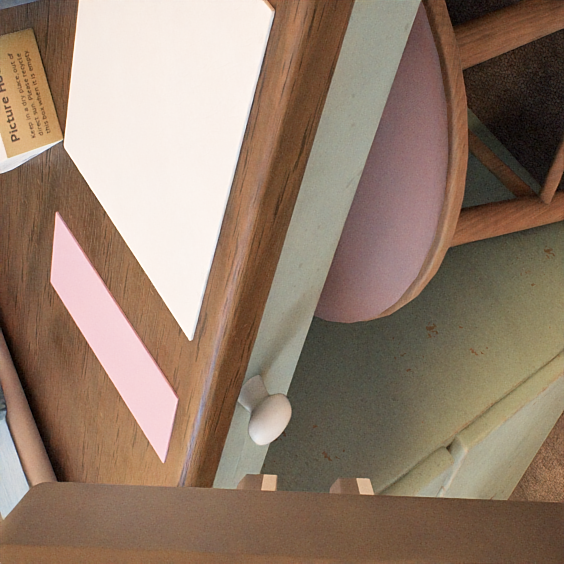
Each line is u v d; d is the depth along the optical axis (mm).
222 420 431
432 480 865
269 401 491
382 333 947
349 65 386
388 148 681
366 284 746
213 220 360
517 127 1174
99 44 392
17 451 564
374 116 426
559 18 766
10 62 431
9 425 565
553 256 1094
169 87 360
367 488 200
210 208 360
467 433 906
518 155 1184
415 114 667
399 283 735
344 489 198
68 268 477
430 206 690
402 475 855
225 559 125
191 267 382
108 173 416
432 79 661
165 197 383
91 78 405
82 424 520
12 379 568
